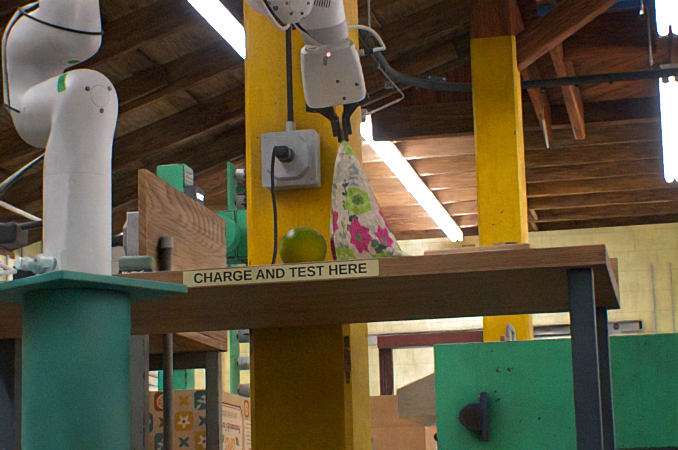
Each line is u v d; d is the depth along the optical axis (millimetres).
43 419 2097
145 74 9224
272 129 2943
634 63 9555
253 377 2868
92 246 2168
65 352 2106
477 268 2281
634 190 14309
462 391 3627
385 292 2463
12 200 10242
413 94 10742
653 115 10354
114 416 2118
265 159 2892
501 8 6708
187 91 9873
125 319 2166
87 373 2105
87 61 8424
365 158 12358
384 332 15737
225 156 10781
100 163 2200
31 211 11102
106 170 2209
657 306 15209
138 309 2579
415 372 15599
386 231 2628
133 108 9243
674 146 9329
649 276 15277
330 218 2673
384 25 9913
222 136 10811
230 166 5345
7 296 2186
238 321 2766
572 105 9527
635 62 9534
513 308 2692
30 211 11094
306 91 2611
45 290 2129
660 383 3535
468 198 14003
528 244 2428
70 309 2116
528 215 15099
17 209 10180
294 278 2337
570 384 3578
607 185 13758
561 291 2504
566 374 3584
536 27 6711
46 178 2198
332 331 2849
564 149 12650
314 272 2332
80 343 2110
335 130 2659
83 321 2116
